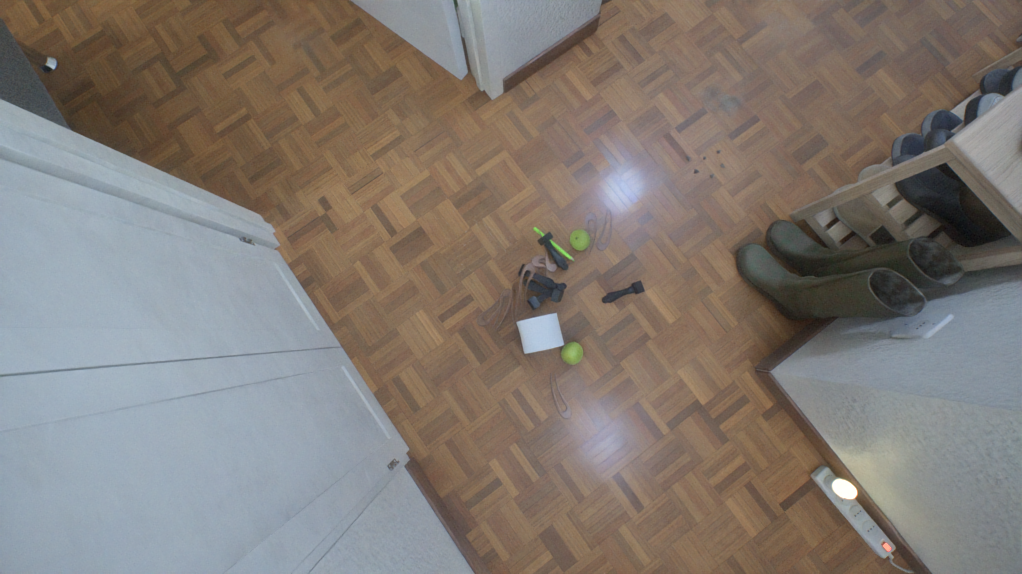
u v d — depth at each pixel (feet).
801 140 4.275
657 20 4.477
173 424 1.858
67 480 1.373
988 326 2.465
